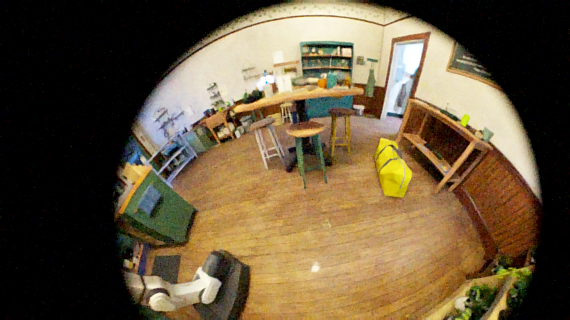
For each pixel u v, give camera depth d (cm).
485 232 78.9
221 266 60.5
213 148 230.5
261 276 83.5
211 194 133.8
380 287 78.3
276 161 159.5
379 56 139.9
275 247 96.6
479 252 78.7
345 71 178.9
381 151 125.7
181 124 152.9
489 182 68.0
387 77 164.0
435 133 129.6
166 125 122.4
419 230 100.6
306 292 78.5
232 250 93.8
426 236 96.9
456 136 96.1
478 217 89.5
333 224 107.0
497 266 44.3
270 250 95.2
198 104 141.8
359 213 112.2
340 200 120.2
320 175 139.6
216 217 113.1
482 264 70.6
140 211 34.4
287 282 82.5
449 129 102.4
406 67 153.2
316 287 80.5
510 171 38.1
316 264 89.6
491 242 69.2
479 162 75.9
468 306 41.6
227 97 167.9
